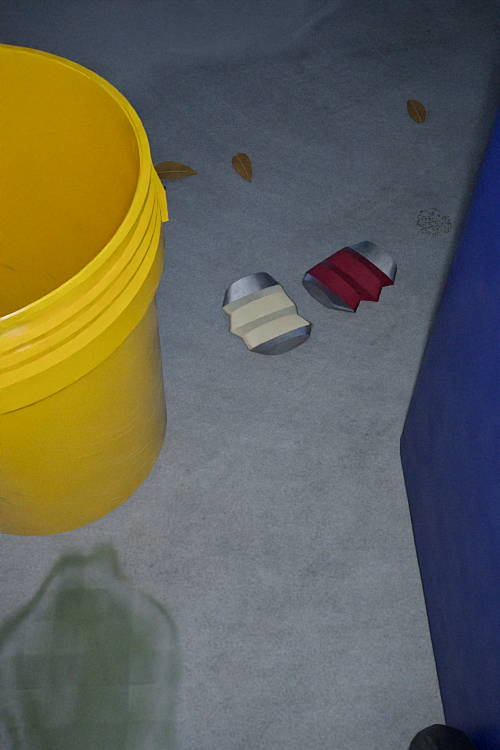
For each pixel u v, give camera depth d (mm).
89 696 641
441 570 610
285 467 768
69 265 758
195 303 886
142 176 482
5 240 726
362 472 766
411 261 930
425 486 653
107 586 696
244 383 824
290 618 682
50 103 586
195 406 807
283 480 760
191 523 732
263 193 993
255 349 837
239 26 1209
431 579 647
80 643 666
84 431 573
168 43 1179
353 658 664
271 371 834
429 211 980
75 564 707
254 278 884
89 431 579
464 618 547
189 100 1100
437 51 1181
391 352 852
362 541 725
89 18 1214
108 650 663
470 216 488
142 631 672
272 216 970
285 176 1013
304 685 651
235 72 1140
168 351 847
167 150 1038
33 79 572
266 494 751
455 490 555
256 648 667
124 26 1203
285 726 632
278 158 1033
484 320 467
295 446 782
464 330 512
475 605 517
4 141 630
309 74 1141
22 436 531
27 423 518
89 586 694
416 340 862
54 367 465
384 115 1089
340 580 703
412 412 692
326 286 887
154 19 1216
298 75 1139
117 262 467
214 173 1013
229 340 857
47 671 653
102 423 585
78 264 752
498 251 435
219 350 849
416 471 686
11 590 692
